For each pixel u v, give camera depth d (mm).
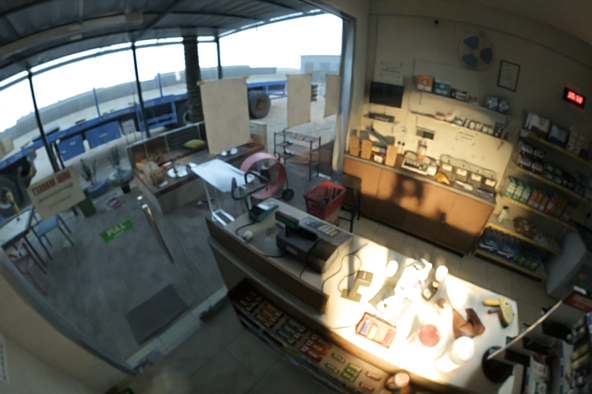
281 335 989
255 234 1375
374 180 2591
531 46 1152
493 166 2035
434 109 2249
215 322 1657
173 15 2085
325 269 1096
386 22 2069
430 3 1639
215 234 1273
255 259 1065
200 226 2770
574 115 1085
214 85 1115
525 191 1630
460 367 598
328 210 2277
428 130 2410
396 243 2540
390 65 2326
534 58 1193
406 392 646
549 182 1379
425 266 853
